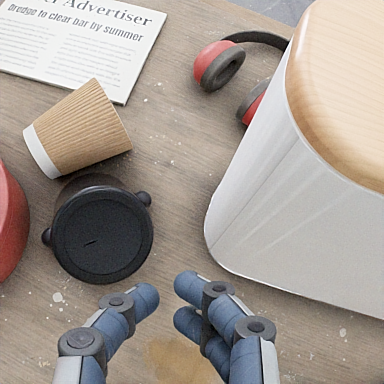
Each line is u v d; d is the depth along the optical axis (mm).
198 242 461
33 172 473
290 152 197
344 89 172
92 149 424
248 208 285
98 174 449
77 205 350
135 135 508
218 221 379
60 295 419
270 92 232
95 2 588
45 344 396
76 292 423
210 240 436
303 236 260
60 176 475
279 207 242
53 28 558
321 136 167
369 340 432
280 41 581
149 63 558
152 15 587
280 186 224
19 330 398
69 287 424
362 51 184
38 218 451
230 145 517
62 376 126
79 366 131
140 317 183
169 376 398
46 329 403
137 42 562
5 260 389
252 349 130
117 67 539
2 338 392
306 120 171
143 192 444
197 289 178
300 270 345
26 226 431
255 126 256
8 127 494
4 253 380
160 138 510
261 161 236
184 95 541
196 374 401
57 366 135
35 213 453
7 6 571
